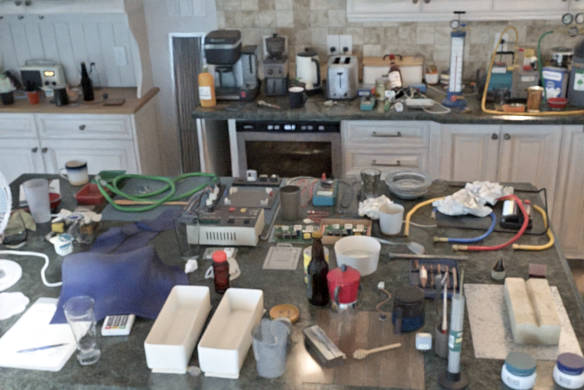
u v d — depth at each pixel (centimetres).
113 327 200.7
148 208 272.9
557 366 176.2
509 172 375.2
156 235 255.8
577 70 364.1
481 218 259.3
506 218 251.9
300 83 398.3
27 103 426.7
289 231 254.1
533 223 254.4
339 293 199.1
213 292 220.0
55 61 451.6
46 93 435.9
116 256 226.9
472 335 195.2
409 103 382.5
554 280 219.8
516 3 371.0
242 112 382.6
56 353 193.8
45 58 452.0
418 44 419.4
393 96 388.1
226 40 386.8
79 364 190.0
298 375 182.7
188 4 426.6
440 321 202.1
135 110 411.7
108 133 420.0
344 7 415.7
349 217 263.6
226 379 182.3
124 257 223.6
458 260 232.6
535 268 223.8
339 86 390.8
